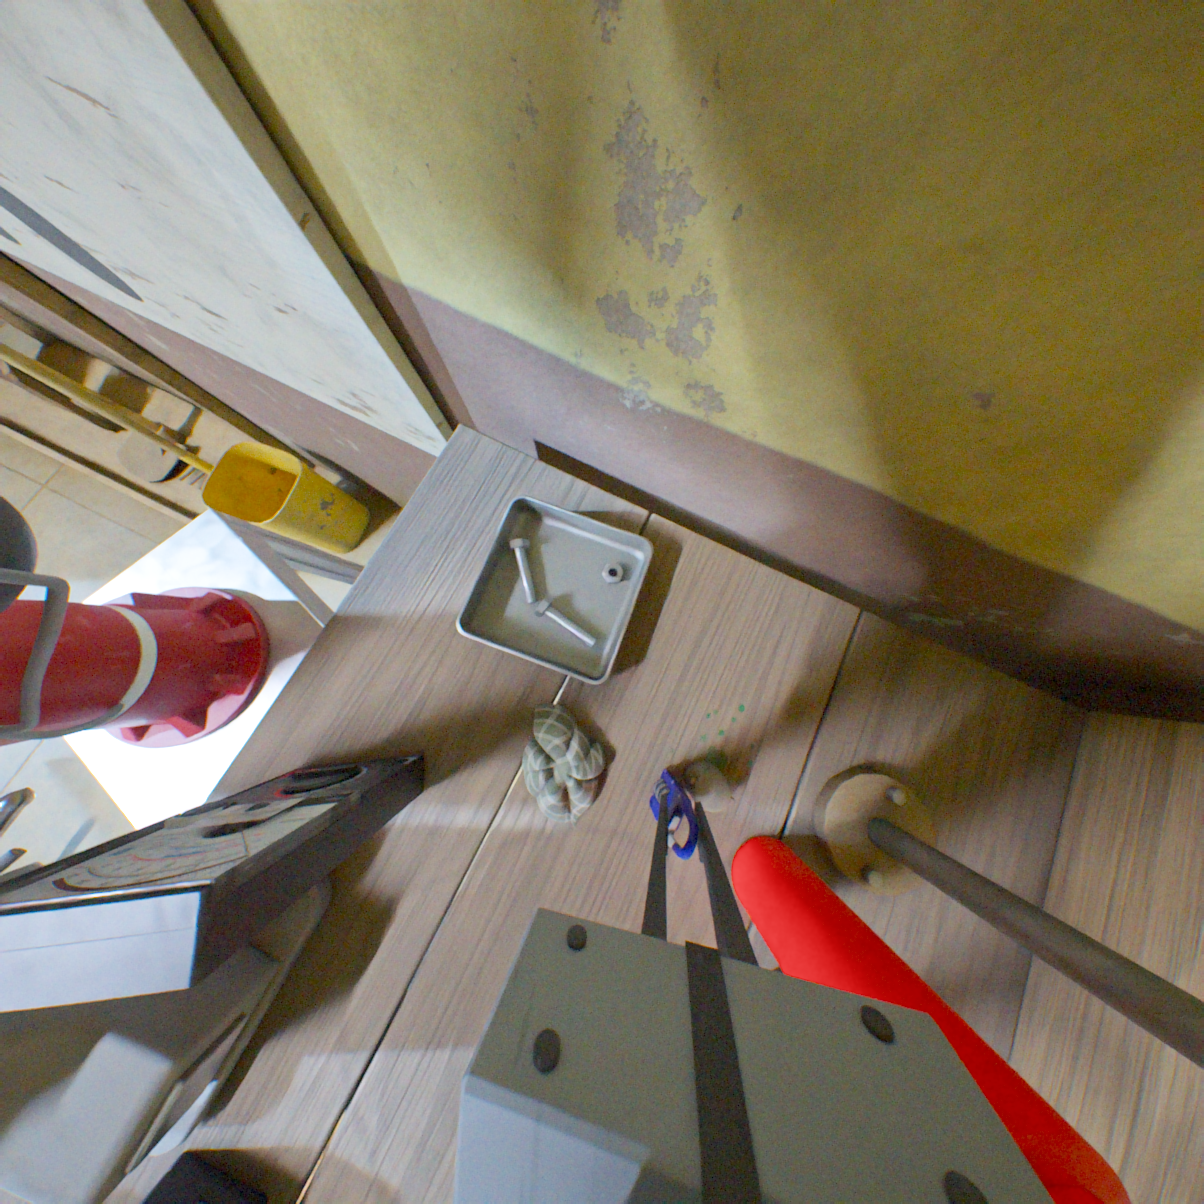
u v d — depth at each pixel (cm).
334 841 16.8
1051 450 14.6
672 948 9.5
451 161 15.1
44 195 30.4
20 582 17.0
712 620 28.2
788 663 27.6
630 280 16.0
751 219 12.3
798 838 25.3
